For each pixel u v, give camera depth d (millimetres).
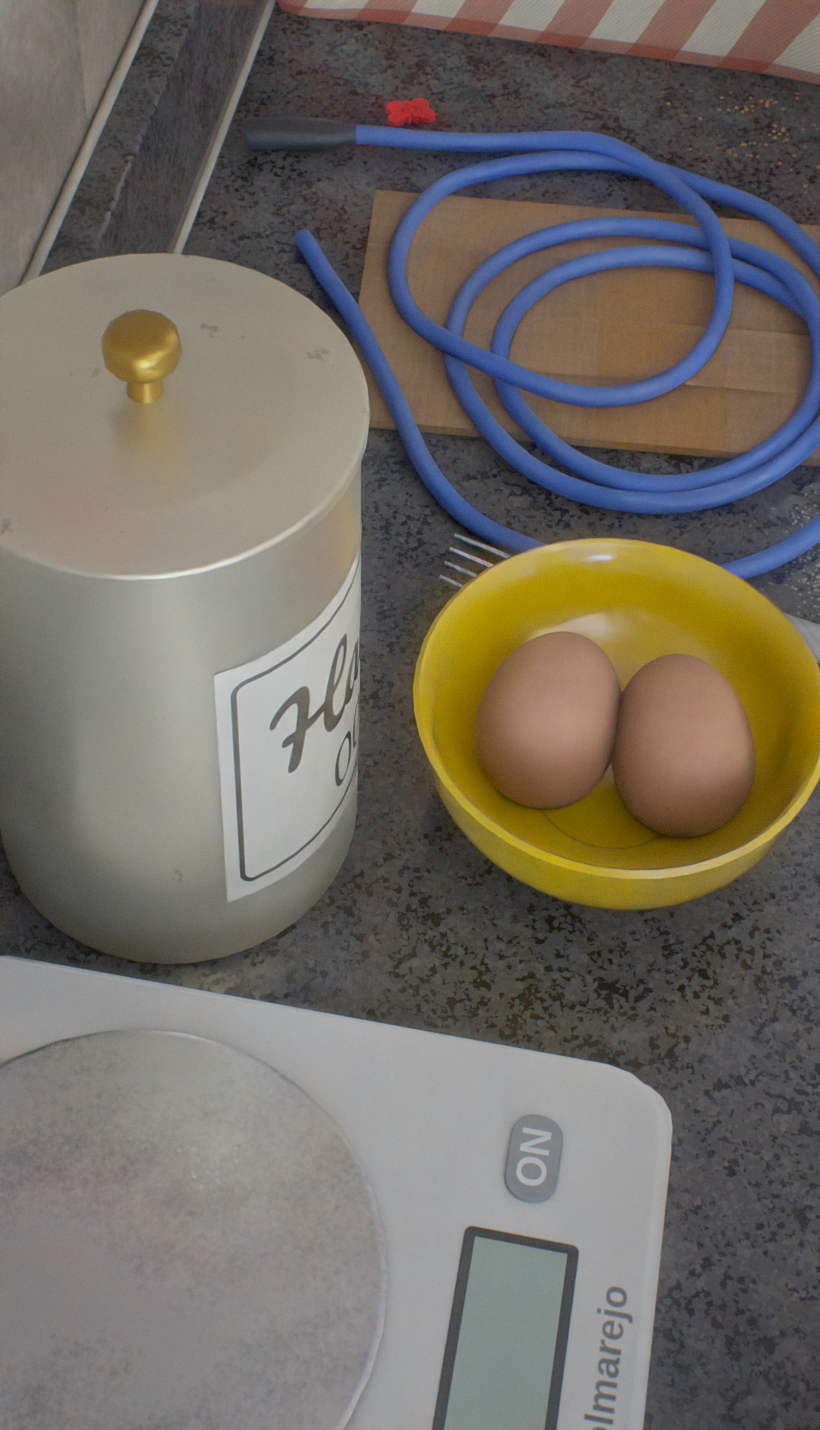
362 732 669
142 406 525
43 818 579
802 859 643
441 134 853
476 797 633
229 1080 563
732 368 774
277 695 545
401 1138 557
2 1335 517
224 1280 528
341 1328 521
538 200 840
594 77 893
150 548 499
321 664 554
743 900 633
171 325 517
